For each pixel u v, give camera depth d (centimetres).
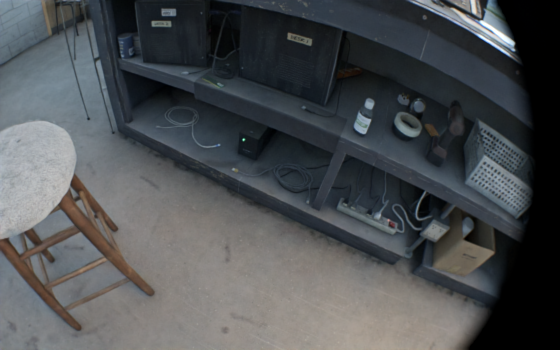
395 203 115.4
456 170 75.3
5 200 45.7
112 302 94.5
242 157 137.3
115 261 75.8
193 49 111.9
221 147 142.2
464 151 82.0
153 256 110.3
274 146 142.8
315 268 105.5
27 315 84.0
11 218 44.2
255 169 131.9
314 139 93.4
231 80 109.3
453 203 71.5
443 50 48.5
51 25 304.2
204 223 122.2
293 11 67.4
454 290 85.8
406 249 106.0
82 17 341.2
